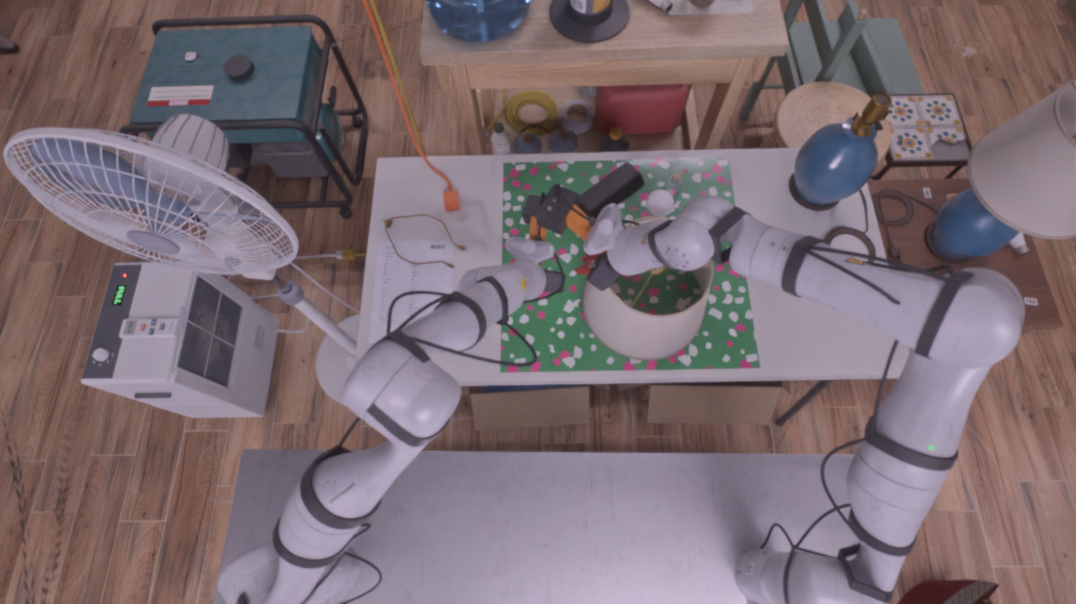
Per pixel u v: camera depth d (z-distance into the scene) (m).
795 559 0.794
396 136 2.347
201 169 0.831
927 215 1.462
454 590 1.037
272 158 2.035
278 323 2.032
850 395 1.920
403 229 1.347
